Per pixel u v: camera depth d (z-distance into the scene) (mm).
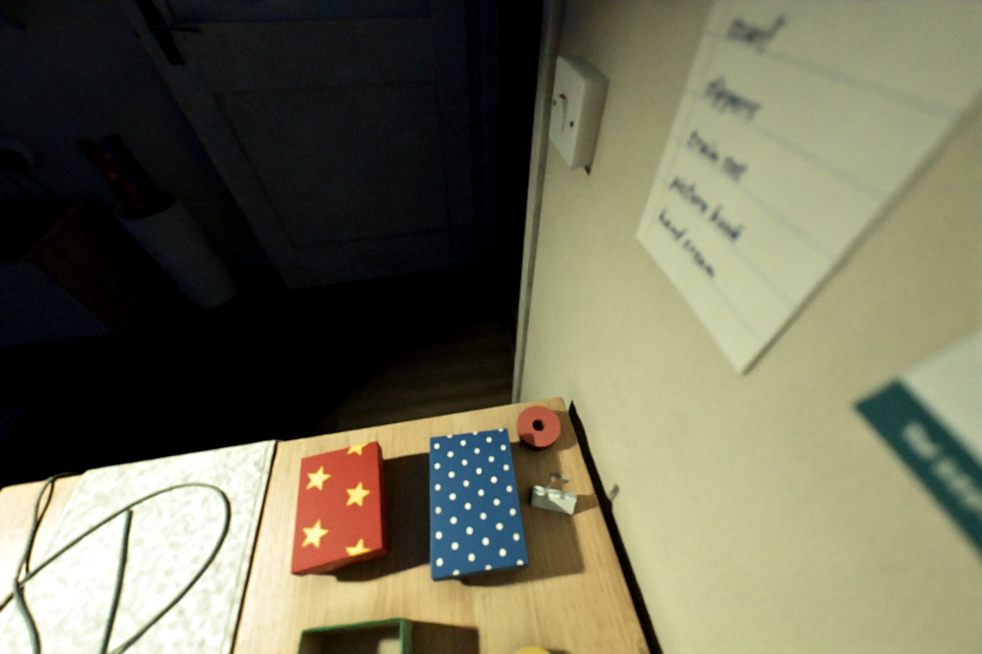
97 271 1454
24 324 1379
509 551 388
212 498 462
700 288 252
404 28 1117
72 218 1383
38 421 1305
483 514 412
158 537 433
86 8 1097
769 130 186
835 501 179
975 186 119
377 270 1764
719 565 273
